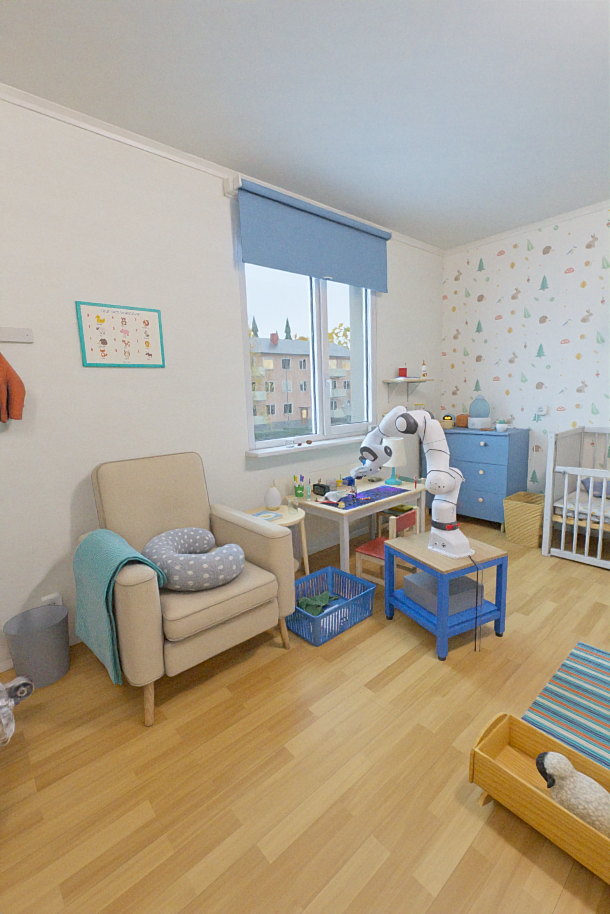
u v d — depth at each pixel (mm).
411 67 1634
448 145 2169
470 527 3552
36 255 1802
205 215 2297
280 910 966
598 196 2825
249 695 1659
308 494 2614
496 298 3572
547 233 3220
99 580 1489
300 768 1329
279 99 1787
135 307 2082
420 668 1784
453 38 1506
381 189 2620
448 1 1361
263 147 2130
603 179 2591
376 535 3436
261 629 1780
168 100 1769
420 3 1364
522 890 988
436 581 2046
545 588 2445
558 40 1530
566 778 1077
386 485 2974
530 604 2273
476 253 3650
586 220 3023
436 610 1911
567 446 2984
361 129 2011
